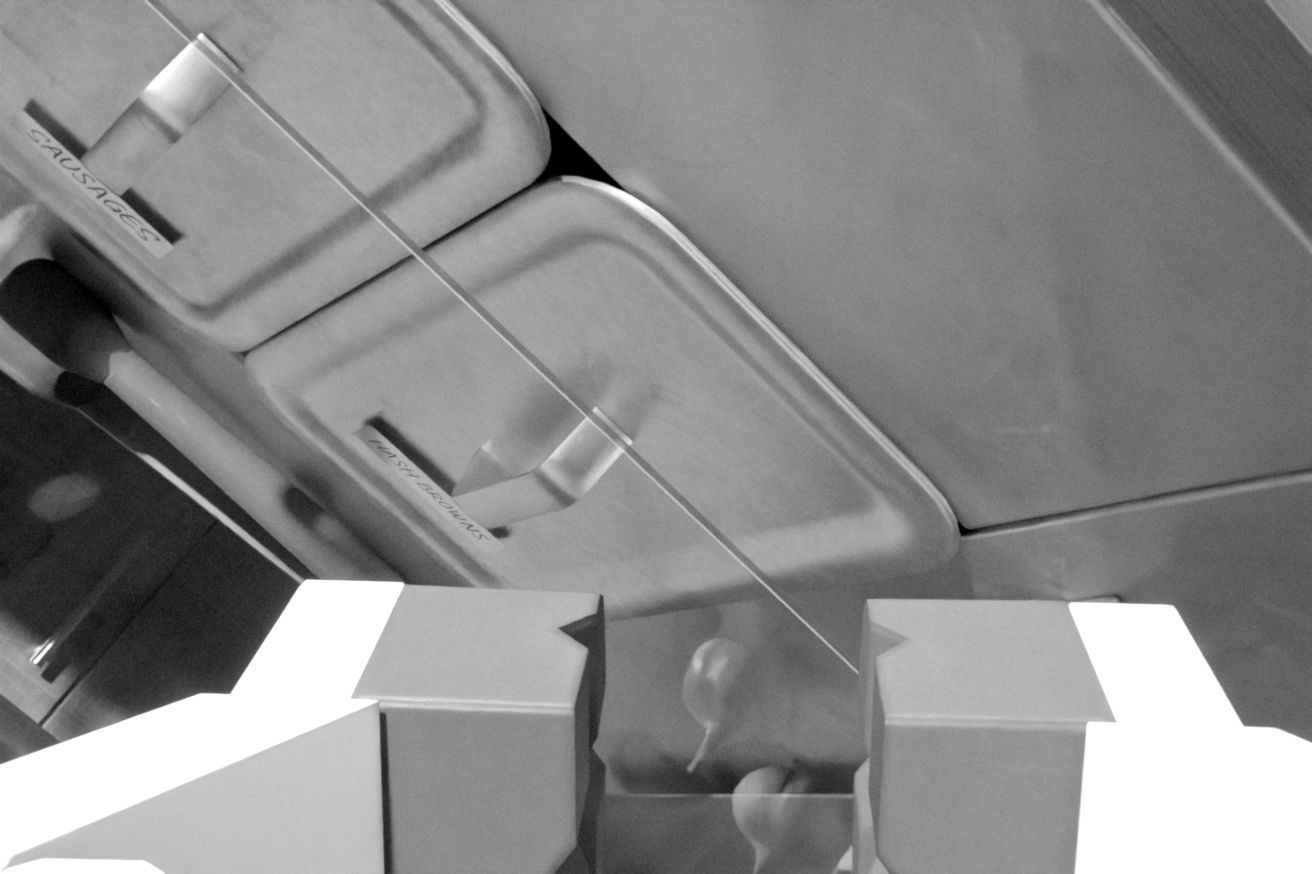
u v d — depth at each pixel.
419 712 0.084
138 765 0.076
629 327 0.627
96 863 0.067
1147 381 0.506
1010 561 0.612
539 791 0.085
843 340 0.569
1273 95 0.438
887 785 0.084
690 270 0.575
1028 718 0.082
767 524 0.678
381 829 0.085
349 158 0.643
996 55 0.445
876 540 0.638
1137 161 0.447
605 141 0.558
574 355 0.661
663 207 0.567
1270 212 0.436
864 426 0.590
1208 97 0.428
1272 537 0.527
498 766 0.084
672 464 0.683
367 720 0.083
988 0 0.434
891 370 0.567
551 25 0.530
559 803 0.085
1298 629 0.553
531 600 0.095
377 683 0.085
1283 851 0.072
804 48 0.480
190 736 0.079
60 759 0.076
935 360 0.551
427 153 0.613
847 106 0.488
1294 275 0.447
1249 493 0.518
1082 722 0.082
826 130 0.500
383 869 0.086
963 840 0.084
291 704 0.083
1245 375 0.483
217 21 0.622
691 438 0.661
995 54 0.445
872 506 0.628
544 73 0.549
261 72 0.632
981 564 0.623
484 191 0.606
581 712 0.087
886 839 0.084
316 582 0.097
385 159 0.631
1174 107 0.428
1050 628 0.092
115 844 0.072
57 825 0.070
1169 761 0.078
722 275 0.574
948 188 0.490
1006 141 0.466
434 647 0.089
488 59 0.549
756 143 0.520
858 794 0.100
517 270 0.638
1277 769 0.077
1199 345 0.483
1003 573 0.619
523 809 0.085
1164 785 0.078
